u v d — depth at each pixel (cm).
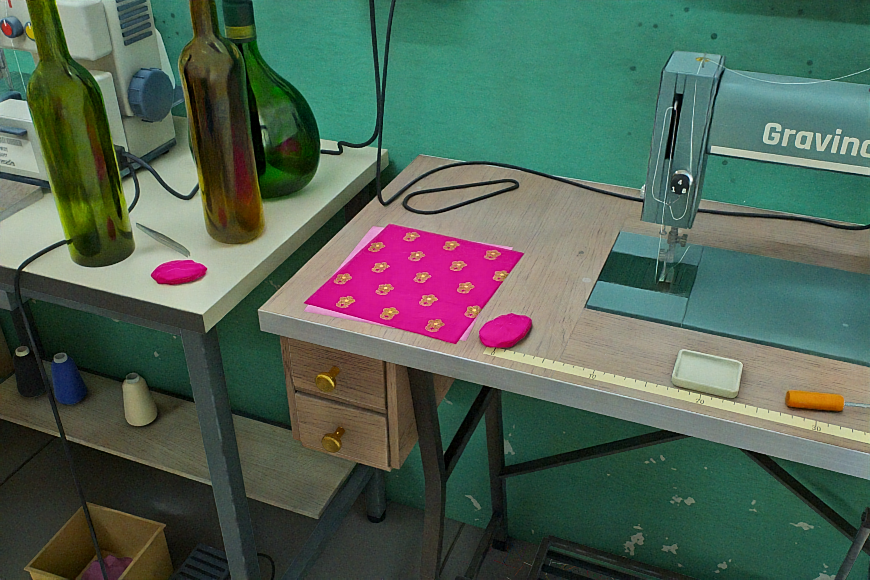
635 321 89.2
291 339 94.3
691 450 136.1
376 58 114.7
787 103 78.5
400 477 165.8
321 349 93.3
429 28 116.4
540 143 118.9
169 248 102.6
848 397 78.7
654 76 108.3
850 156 78.6
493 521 149.4
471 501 161.6
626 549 152.7
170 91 118.7
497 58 114.9
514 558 158.2
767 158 81.4
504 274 97.0
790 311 90.0
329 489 148.8
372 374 92.3
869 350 84.1
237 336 162.7
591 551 142.0
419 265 98.8
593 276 96.8
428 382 95.9
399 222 107.9
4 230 106.6
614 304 91.2
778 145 80.5
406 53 119.6
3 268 99.4
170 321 93.0
